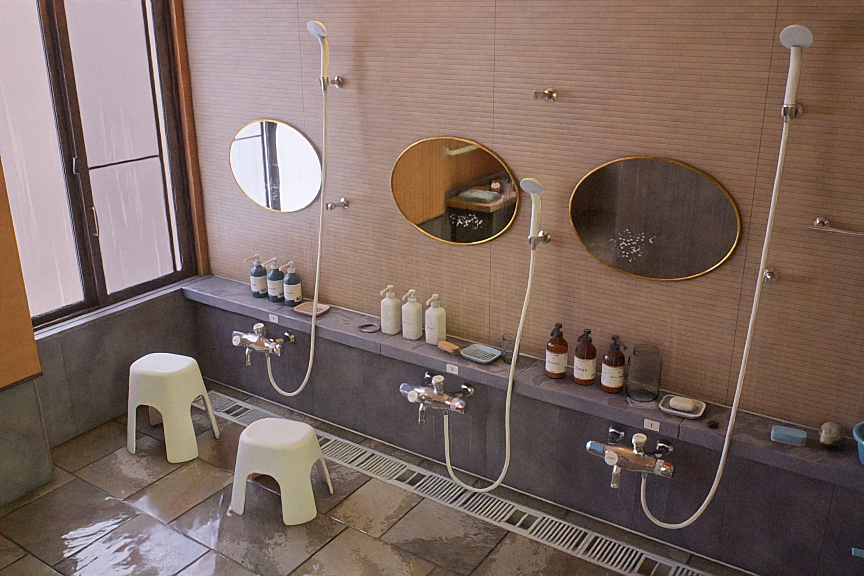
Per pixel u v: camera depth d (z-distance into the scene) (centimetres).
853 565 234.8
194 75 358.0
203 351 388.6
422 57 287.1
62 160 324.8
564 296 282.1
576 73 256.0
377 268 328.6
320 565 260.8
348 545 270.6
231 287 373.4
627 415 257.9
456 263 304.9
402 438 327.5
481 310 304.6
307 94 323.1
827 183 223.1
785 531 244.0
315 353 342.8
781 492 241.2
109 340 345.8
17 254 277.7
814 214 227.4
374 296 334.0
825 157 221.5
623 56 245.7
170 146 364.6
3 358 280.2
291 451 277.6
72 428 337.9
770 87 224.4
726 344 253.4
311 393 351.8
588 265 273.3
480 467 307.8
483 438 302.7
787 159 227.3
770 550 248.7
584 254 272.9
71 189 330.1
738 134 233.0
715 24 227.9
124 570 258.6
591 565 259.8
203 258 387.7
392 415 327.0
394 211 314.9
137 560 263.4
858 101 212.8
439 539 273.6
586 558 263.3
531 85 266.1
